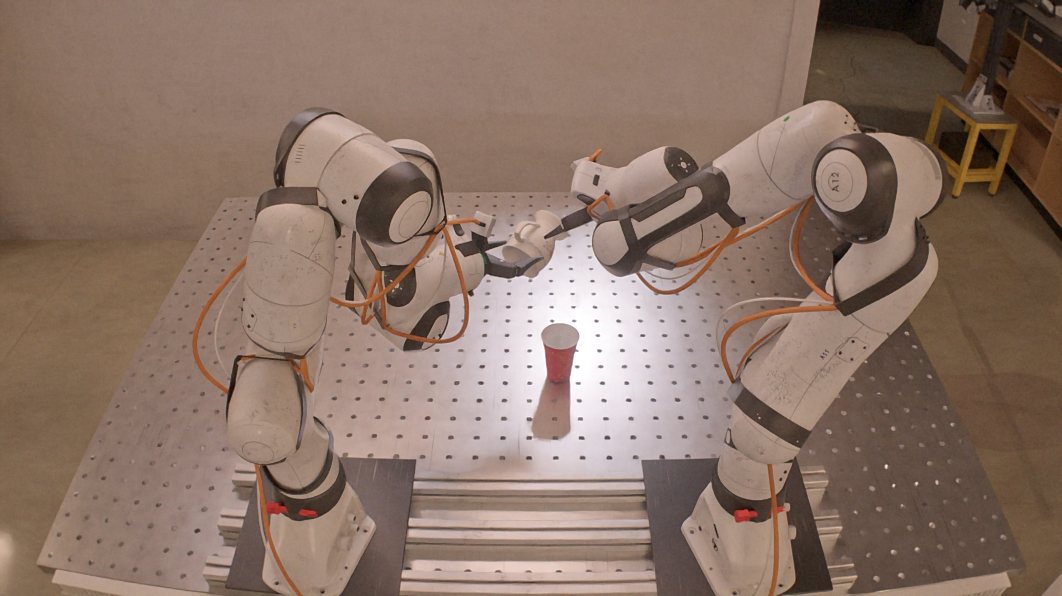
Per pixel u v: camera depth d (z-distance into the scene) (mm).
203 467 1352
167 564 1173
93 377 2525
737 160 941
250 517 1213
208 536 1228
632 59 2625
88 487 1292
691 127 2779
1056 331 2730
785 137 880
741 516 1069
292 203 821
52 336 2704
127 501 1274
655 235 1022
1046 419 2339
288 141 856
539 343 1644
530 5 2521
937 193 816
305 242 815
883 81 4875
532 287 1802
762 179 919
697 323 1697
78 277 3026
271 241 810
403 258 1023
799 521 1210
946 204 3530
